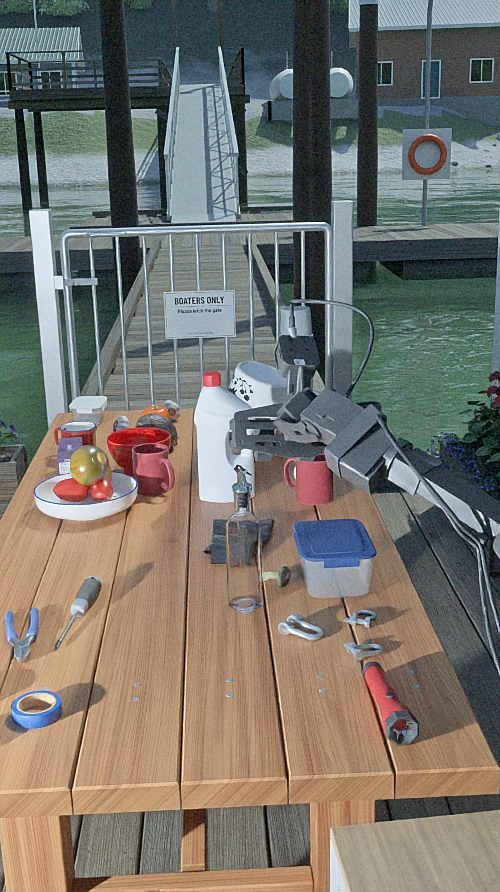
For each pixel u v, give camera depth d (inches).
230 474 85.35
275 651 61.10
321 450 47.71
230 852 88.26
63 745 52.17
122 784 48.89
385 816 92.35
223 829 91.21
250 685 57.39
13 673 59.36
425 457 41.61
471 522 39.53
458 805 93.61
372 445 41.57
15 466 161.13
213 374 83.36
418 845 48.18
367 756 50.58
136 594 69.23
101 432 107.71
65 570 73.39
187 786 48.95
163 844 89.48
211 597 68.48
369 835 48.96
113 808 49.13
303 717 54.11
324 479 84.51
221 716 54.40
